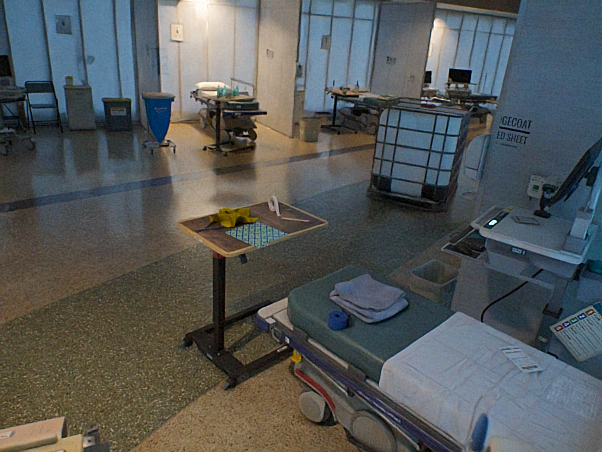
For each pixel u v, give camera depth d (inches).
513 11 451.56
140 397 99.96
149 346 115.99
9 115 322.03
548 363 79.27
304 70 417.22
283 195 231.11
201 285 145.22
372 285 97.05
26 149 275.31
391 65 427.48
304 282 151.74
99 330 120.42
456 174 242.70
